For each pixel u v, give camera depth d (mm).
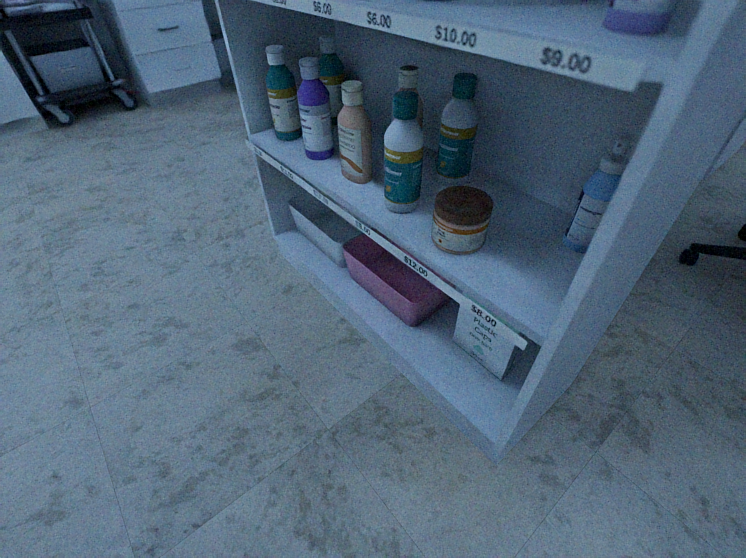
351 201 754
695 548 674
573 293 436
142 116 2242
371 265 1108
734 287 1141
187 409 889
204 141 1967
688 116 310
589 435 827
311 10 539
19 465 801
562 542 687
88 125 2161
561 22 373
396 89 916
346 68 1026
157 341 1035
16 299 1161
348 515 726
